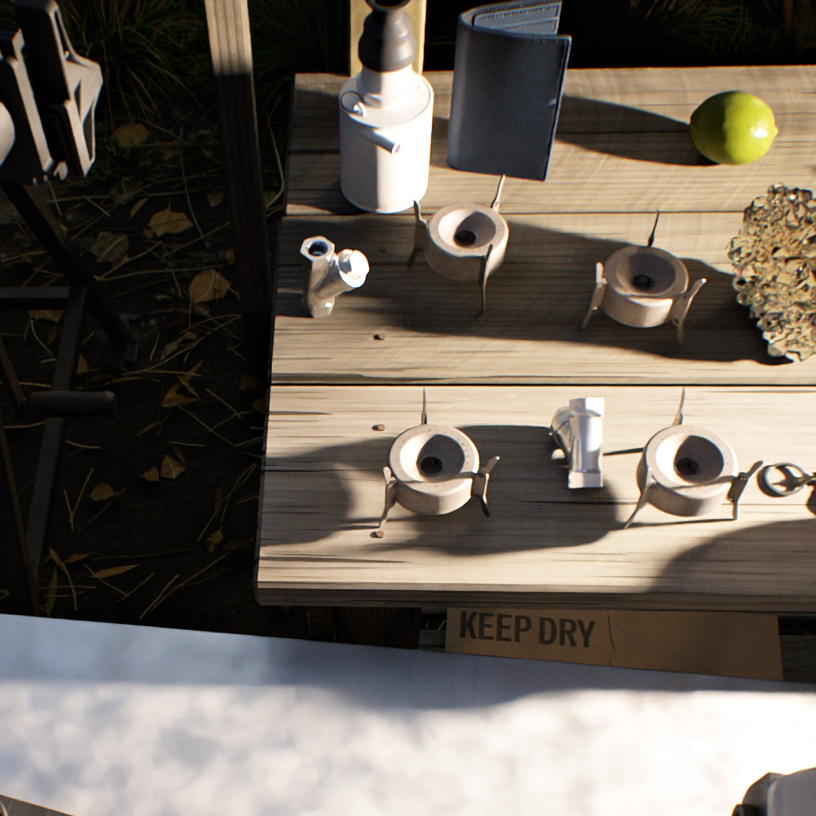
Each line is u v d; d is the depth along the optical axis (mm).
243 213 1703
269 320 1898
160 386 2002
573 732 869
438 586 844
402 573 849
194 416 1943
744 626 1421
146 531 1861
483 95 971
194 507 1878
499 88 961
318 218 1026
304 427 917
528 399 919
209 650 917
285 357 952
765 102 1067
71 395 1319
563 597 846
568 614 1441
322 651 912
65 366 1675
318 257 915
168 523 1866
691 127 1009
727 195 1014
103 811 858
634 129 1059
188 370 2016
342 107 956
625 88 1086
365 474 893
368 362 945
